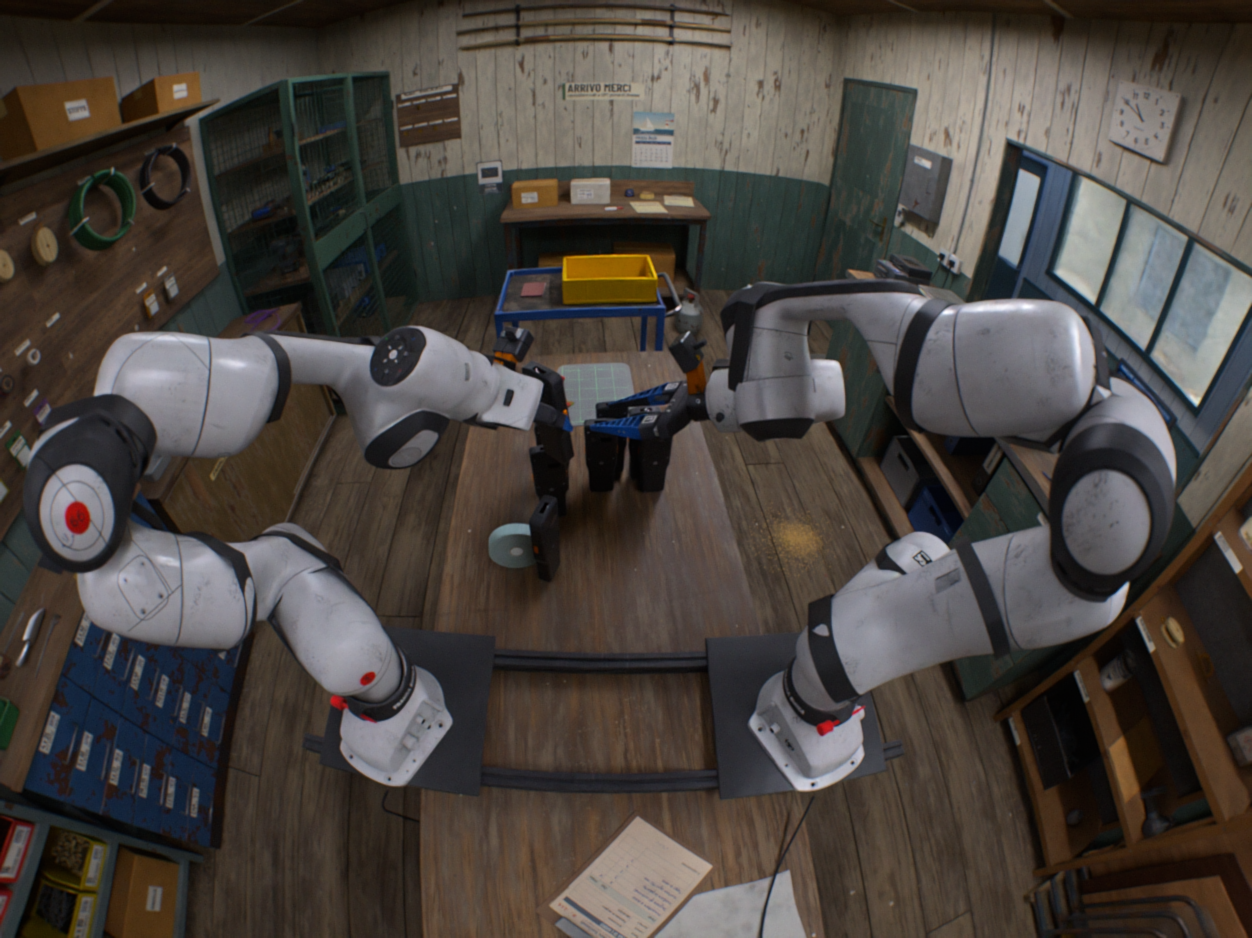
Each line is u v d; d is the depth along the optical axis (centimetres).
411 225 342.9
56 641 56.0
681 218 308.1
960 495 169.4
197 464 137.6
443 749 66.7
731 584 95.9
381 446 50.7
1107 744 81.7
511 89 277.0
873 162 265.3
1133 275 313.8
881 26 194.9
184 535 34.0
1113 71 63.8
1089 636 128.7
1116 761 75.6
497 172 323.2
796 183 344.8
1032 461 125.8
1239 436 57.5
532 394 58.4
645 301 205.1
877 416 225.3
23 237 51.3
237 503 164.4
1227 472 63.2
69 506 15.8
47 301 69.7
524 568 97.6
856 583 48.9
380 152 266.7
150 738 82.5
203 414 30.1
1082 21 63.4
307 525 215.8
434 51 243.1
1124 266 325.3
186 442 29.3
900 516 215.3
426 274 375.8
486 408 58.0
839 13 224.3
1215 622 62.3
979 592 32.9
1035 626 28.0
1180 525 85.1
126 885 48.9
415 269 370.8
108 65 57.5
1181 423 138.1
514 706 76.7
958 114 168.6
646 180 339.0
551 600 92.5
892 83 212.9
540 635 87.0
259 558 40.9
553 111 294.1
